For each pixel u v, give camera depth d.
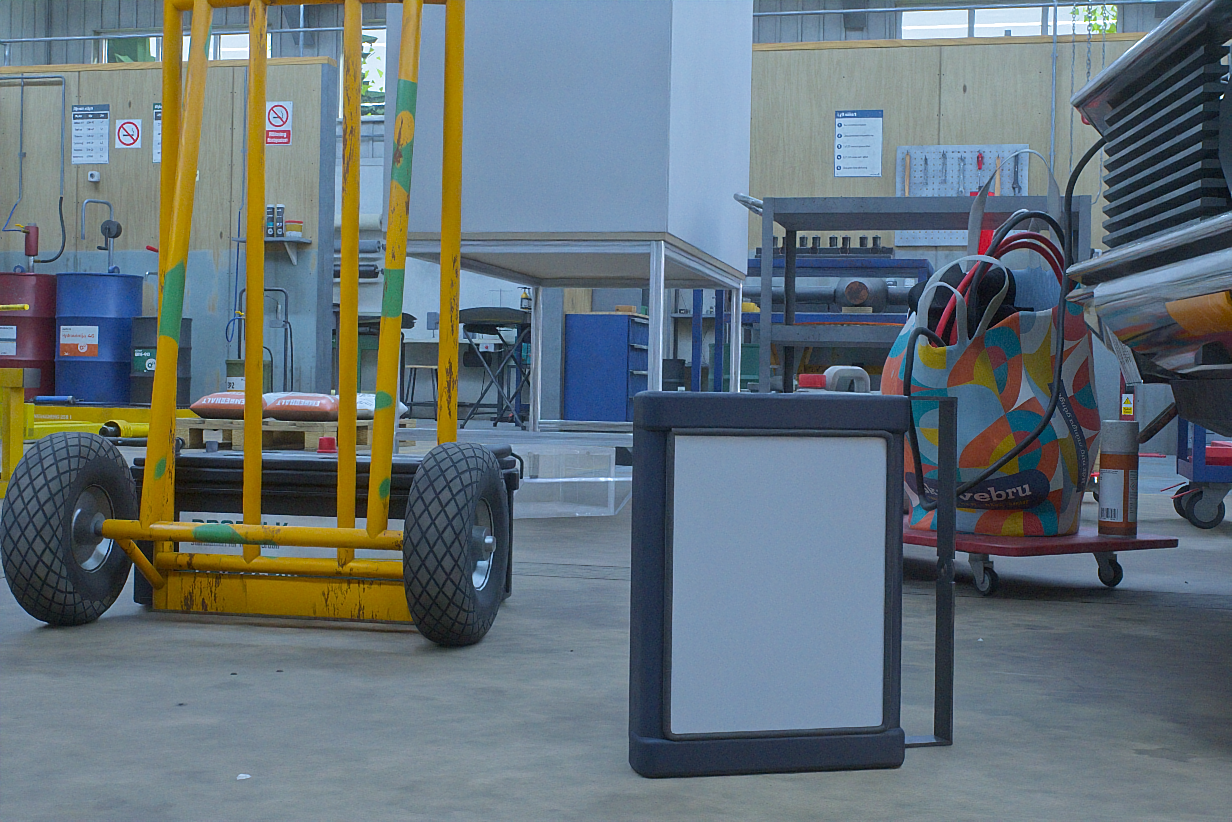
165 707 1.655
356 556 2.310
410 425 8.710
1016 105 9.989
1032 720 1.679
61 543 2.103
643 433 1.408
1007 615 2.479
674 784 1.377
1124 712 1.731
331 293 11.192
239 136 11.213
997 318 2.890
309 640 2.103
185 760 1.426
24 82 11.606
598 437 4.201
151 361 10.614
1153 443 9.807
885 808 1.311
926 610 2.518
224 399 7.855
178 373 10.688
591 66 4.185
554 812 1.278
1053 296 2.976
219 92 11.247
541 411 12.113
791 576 1.425
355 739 1.525
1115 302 1.971
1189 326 1.714
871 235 10.200
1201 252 1.711
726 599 1.410
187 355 10.762
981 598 2.680
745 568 1.414
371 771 1.401
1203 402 2.090
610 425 5.699
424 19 4.277
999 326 2.714
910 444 2.771
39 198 11.580
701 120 4.619
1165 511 4.844
